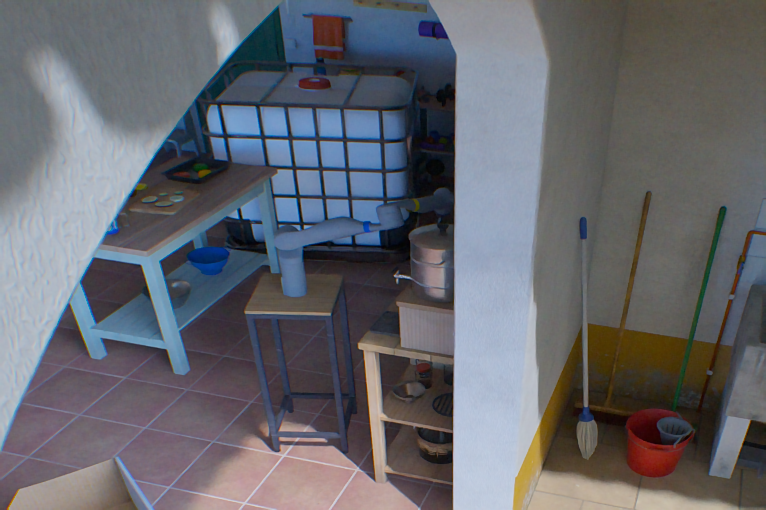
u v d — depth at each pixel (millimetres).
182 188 4278
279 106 4687
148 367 4308
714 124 3253
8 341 559
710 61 3098
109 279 5089
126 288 5004
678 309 3870
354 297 5052
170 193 4214
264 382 3489
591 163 3074
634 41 3115
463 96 2121
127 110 619
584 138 2778
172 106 669
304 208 5172
